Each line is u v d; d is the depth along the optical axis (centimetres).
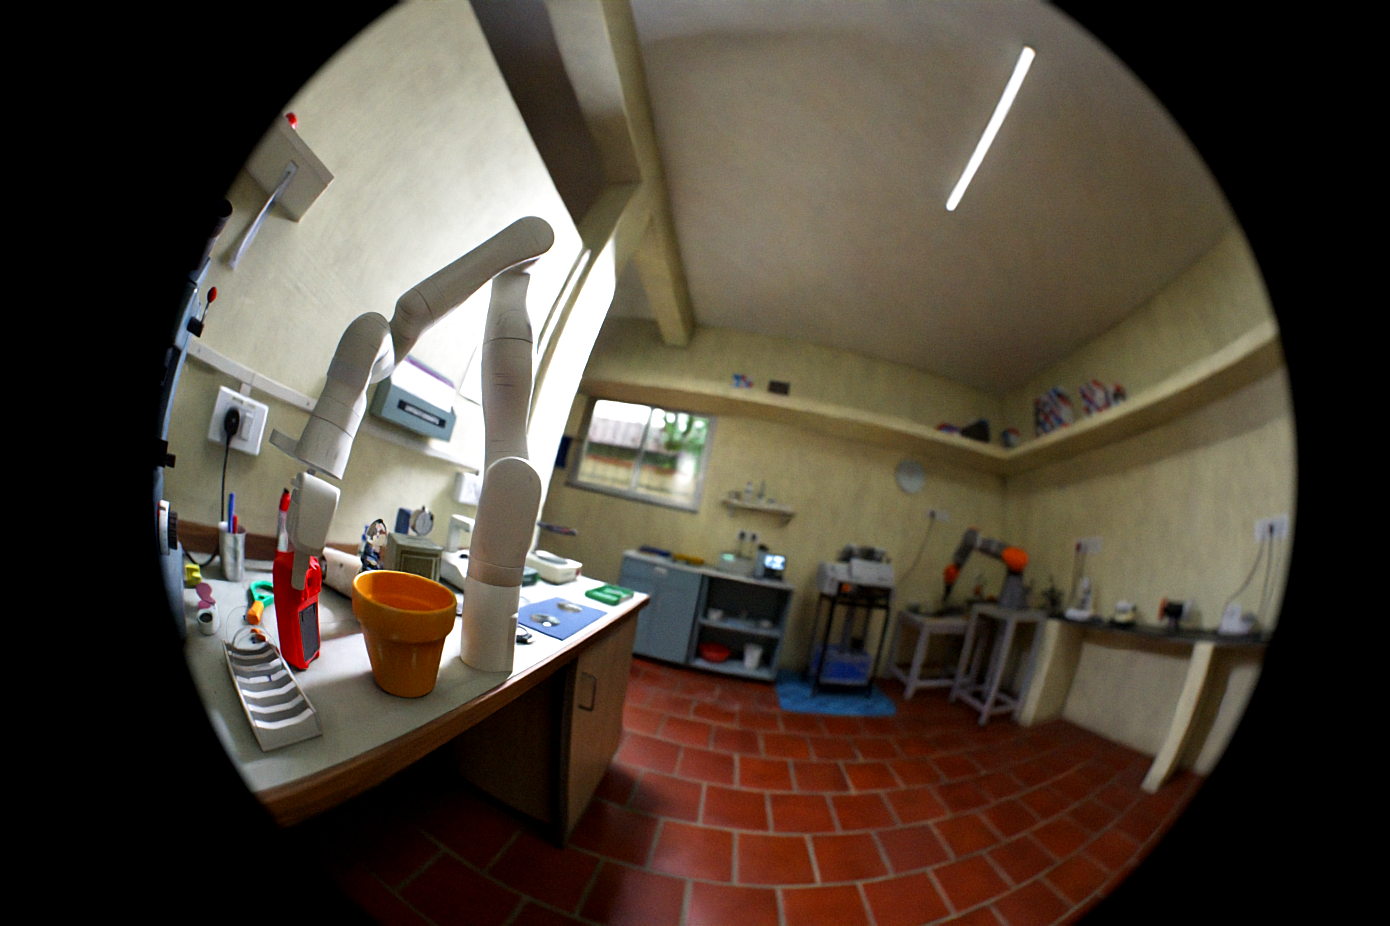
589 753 72.8
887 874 46.1
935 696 200.1
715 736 140.3
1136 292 89.4
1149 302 84.1
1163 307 71.4
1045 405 193.9
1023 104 43.7
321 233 19.0
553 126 109.3
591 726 74.5
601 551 279.0
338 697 13.6
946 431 247.9
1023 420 255.8
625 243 139.8
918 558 267.7
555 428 125.3
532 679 41.8
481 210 58.8
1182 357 64.1
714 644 247.5
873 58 58.6
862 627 258.7
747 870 54.6
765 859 59.9
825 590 219.3
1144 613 84.6
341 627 24.1
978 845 45.7
